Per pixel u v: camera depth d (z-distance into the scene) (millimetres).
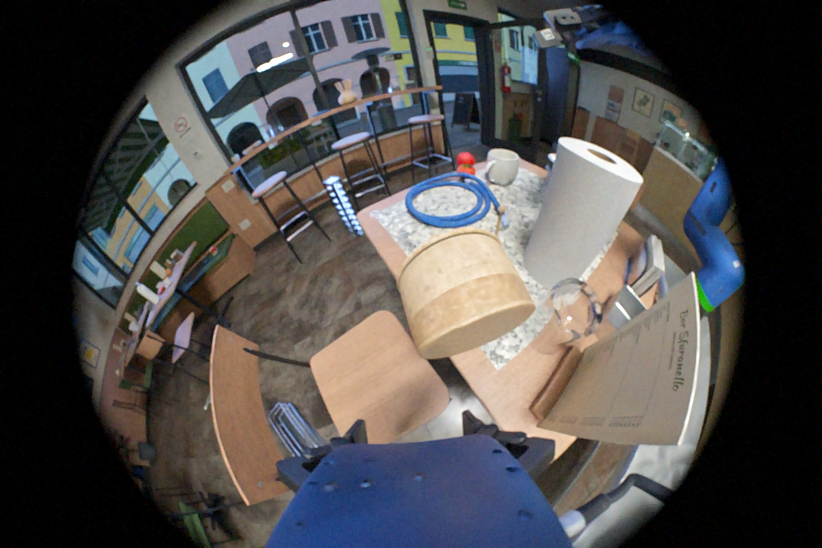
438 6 619
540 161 2066
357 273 1406
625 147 1718
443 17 762
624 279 255
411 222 452
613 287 255
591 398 117
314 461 81
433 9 654
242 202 1496
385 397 508
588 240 180
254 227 1768
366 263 1446
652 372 57
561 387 189
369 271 1394
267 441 265
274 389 984
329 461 65
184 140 660
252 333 1276
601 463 384
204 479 466
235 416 238
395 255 401
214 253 1309
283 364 1082
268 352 1152
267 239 1963
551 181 194
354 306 1247
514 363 241
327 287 1387
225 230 1508
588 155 126
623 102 1082
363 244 1578
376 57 2030
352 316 1207
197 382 1055
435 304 170
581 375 169
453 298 161
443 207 466
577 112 1872
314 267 1545
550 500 379
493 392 226
